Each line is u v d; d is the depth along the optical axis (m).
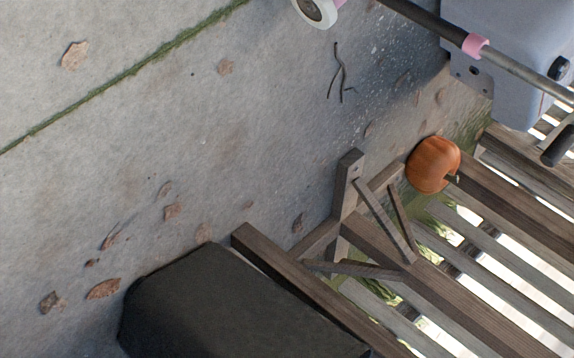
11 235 1.660
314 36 2.114
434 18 1.811
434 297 2.699
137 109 1.739
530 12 2.414
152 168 1.898
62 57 1.496
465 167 3.323
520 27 2.395
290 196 2.527
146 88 1.723
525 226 3.232
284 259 2.319
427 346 3.010
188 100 1.858
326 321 2.129
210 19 1.756
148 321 2.063
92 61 1.559
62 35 1.466
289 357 2.006
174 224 2.107
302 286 2.268
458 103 3.191
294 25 2.015
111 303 2.090
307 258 2.788
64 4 1.430
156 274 2.129
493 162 3.566
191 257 2.204
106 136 1.712
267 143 2.238
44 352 1.984
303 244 2.761
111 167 1.782
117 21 1.550
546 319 3.103
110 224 1.896
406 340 3.025
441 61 2.833
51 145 1.602
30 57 1.439
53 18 1.429
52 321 1.937
